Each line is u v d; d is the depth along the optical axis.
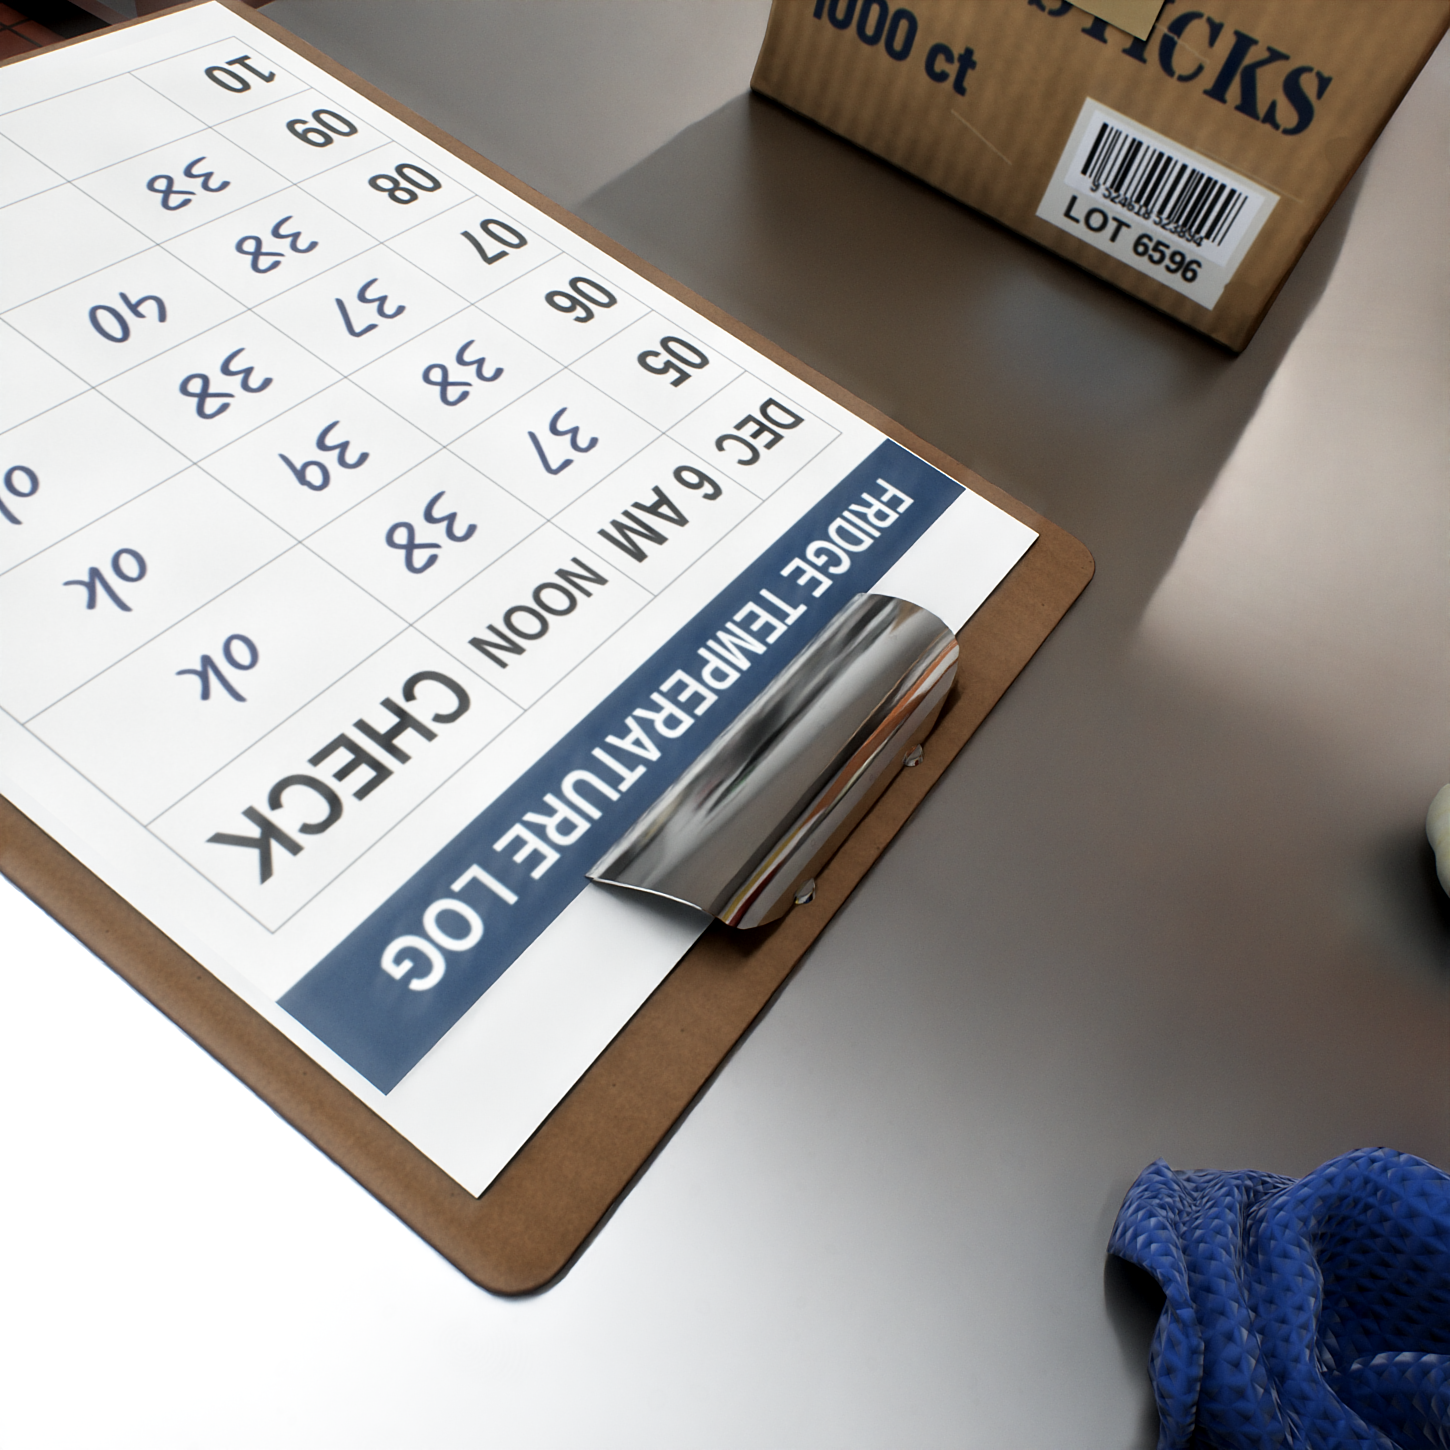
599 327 0.327
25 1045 0.201
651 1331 0.198
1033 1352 0.209
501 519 0.281
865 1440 0.196
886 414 0.342
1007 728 0.287
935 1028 0.239
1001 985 0.248
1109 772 0.286
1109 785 0.284
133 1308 0.184
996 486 0.331
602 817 0.242
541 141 0.381
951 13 0.375
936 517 0.314
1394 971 0.272
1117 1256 0.218
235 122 0.342
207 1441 0.177
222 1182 0.196
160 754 0.229
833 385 0.339
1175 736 0.297
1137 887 0.269
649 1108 0.215
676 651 0.270
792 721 0.256
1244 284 0.382
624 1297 0.200
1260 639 0.324
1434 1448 0.194
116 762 0.226
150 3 1.615
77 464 0.263
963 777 0.276
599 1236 0.204
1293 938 0.271
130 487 0.263
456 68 0.393
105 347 0.284
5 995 0.205
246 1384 0.182
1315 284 0.437
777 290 0.364
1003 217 0.407
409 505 0.277
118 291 0.295
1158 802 0.284
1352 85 0.334
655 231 0.367
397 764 0.239
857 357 0.354
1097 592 0.320
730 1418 0.193
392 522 0.273
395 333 0.308
